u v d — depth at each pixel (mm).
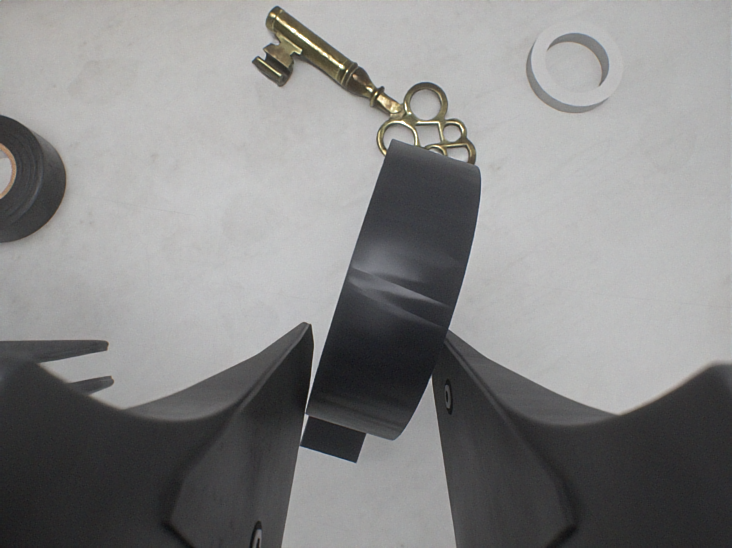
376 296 106
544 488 58
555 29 300
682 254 290
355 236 284
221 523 68
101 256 277
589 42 304
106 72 294
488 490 83
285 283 279
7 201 260
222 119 292
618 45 310
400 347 108
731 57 311
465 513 102
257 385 86
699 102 306
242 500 78
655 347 281
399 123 289
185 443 57
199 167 287
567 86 304
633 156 298
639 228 291
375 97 285
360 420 123
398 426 121
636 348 280
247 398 80
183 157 288
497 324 279
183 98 294
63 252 277
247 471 80
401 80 301
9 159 264
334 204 287
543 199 292
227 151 289
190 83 295
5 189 262
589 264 287
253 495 85
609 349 279
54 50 295
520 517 67
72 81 293
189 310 274
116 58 296
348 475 264
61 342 130
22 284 273
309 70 299
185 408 70
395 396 113
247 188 286
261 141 291
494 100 301
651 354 280
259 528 90
